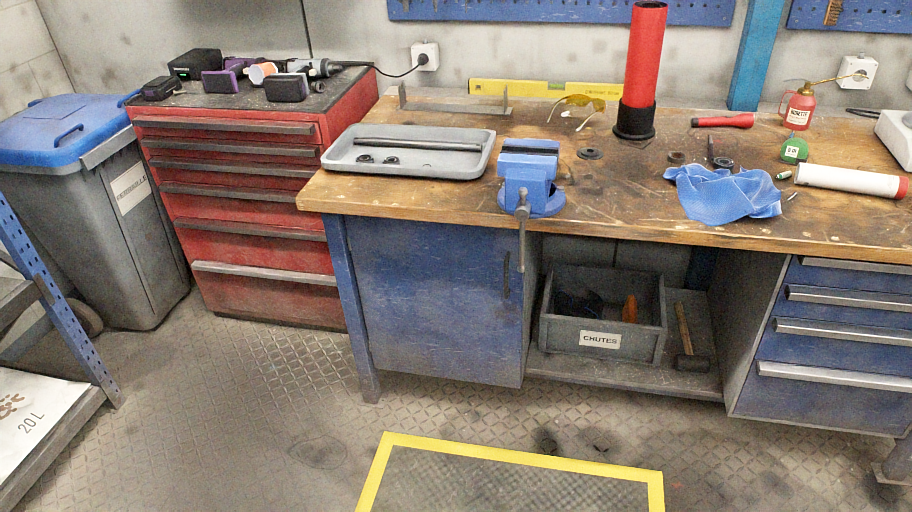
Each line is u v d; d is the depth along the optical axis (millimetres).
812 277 1365
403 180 1514
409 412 1990
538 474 1767
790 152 1475
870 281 1336
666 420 1913
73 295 2505
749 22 1630
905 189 1301
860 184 1335
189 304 2505
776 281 1399
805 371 1519
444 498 1718
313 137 1757
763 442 1824
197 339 2326
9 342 2222
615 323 1811
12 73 2127
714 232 1266
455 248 1546
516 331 1682
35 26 2197
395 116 1852
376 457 1842
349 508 1714
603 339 1870
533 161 1213
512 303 1620
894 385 1467
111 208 2005
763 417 1681
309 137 1760
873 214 1293
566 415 1950
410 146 1644
